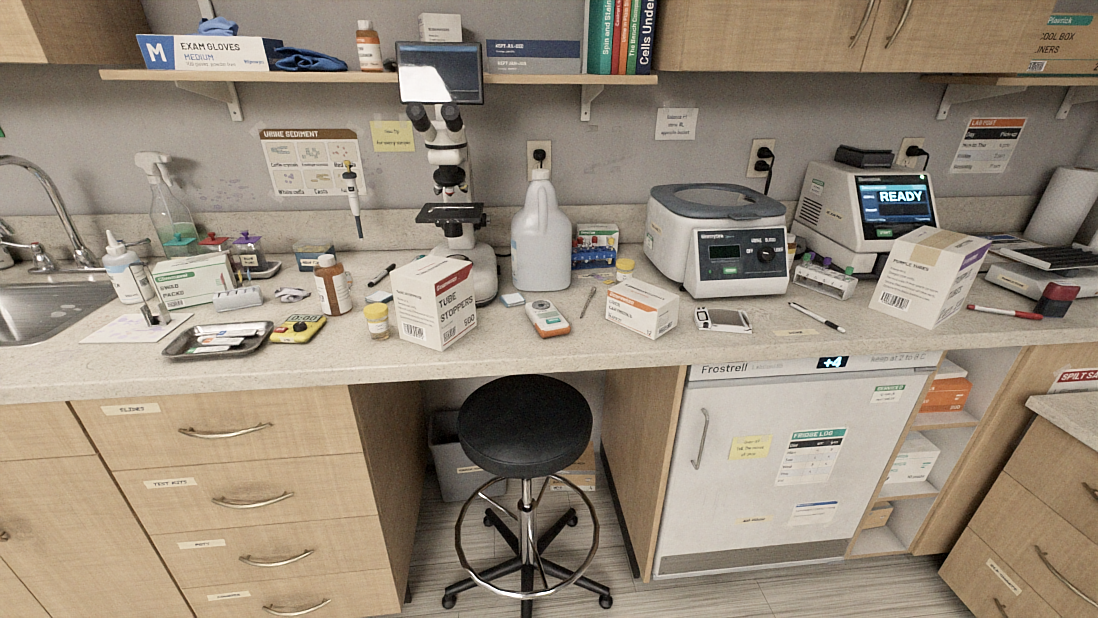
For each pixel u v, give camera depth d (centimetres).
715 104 134.2
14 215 126.9
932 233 105.4
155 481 97.1
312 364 88.0
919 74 136.7
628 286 102.4
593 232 137.6
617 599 139.9
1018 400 116.2
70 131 119.8
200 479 98.2
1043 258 114.9
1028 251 121.0
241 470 98.4
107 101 117.7
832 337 98.6
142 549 105.6
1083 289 114.2
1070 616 108.7
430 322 90.0
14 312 118.3
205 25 99.9
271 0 111.9
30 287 116.3
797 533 131.8
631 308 98.2
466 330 98.2
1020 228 162.8
